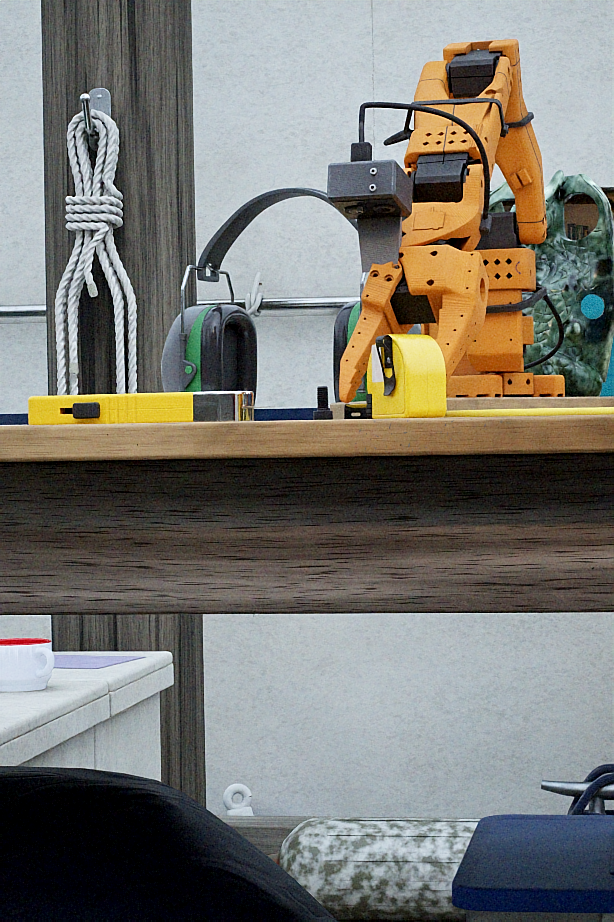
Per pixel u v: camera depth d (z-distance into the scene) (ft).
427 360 4.141
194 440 3.883
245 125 13.351
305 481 4.052
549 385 5.132
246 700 13.375
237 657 13.381
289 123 13.309
